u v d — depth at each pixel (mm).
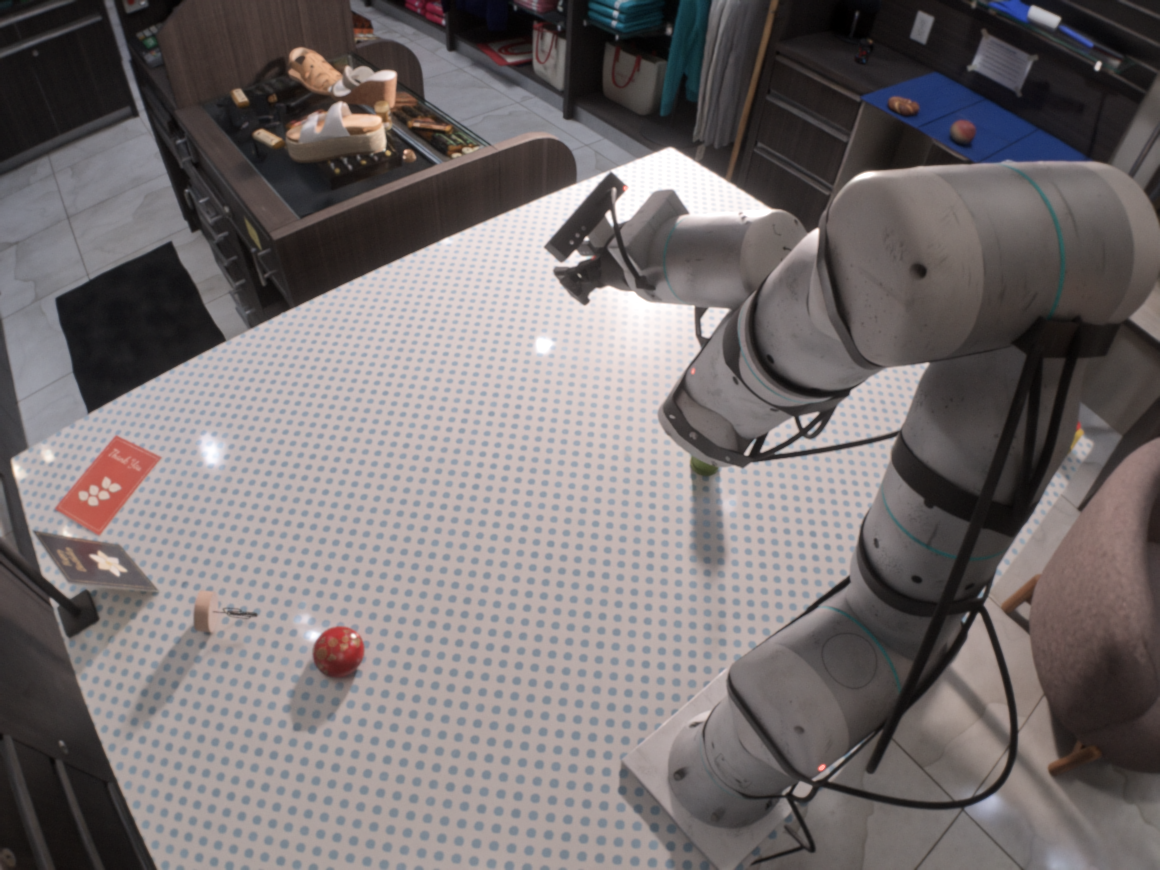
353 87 1775
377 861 795
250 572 1030
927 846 1580
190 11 1657
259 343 1329
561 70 3569
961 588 453
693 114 3478
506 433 1218
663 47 3385
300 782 848
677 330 1396
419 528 1095
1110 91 1908
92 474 1118
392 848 807
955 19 2215
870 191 310
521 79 3879
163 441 1173
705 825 829
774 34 2421
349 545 1070
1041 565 2106
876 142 2562
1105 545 1442
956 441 384
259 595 1008
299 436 1194
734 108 2762
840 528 1127
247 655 950
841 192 337
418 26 4454
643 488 1161
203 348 2531
